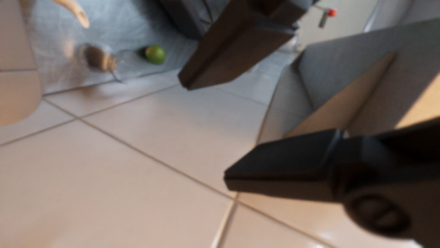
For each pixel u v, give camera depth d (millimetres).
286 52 2233
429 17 1558
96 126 211
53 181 136
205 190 161
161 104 303
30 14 203
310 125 253
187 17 402
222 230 130
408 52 164
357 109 219
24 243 96
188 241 119
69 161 157
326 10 724
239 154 221
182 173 173
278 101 460
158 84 391
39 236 101
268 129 300
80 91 284
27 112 76
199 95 381
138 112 263
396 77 170
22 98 73
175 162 185
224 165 197
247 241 127
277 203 163
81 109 237
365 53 261
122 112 253
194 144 220
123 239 111
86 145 179
